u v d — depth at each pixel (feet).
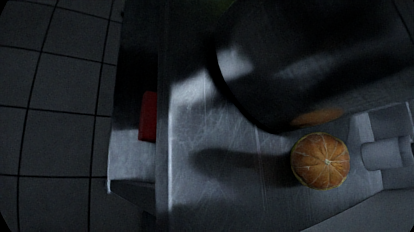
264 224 0.702
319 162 0.732
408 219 1.278
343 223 1.758
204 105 0.703
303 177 0.770
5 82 2.503
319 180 0.731
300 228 0.798
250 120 0.807
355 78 0.459
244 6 0.625
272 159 0.815
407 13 0.307
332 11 0.408
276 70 0.570
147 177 2.573
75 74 3.119
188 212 0.567
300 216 0.817
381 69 0.411
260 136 0.813
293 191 0.833
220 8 0.905
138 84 2.856
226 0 0.949
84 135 2.967
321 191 0.947
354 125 1.394
